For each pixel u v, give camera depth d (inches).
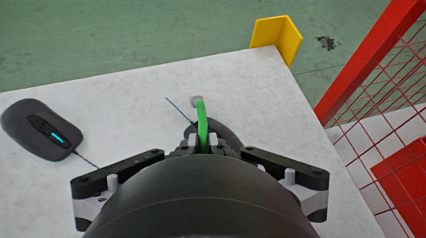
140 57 60.11
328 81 60.62
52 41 60.61
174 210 2.07
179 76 11.86
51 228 8.35
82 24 64.13
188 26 66.56
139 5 69.27
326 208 5.17
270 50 13.13
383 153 24.13
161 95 11.26
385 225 20.83
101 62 58.52
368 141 24.66
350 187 9.78
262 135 10.63
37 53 58.48
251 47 13.16
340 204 9.43
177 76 11.85
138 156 6.30
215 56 12.65
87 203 4.81
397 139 25.02
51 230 8.32
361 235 8.94
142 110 10.81
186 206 2.11
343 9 74.95
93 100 10.88
